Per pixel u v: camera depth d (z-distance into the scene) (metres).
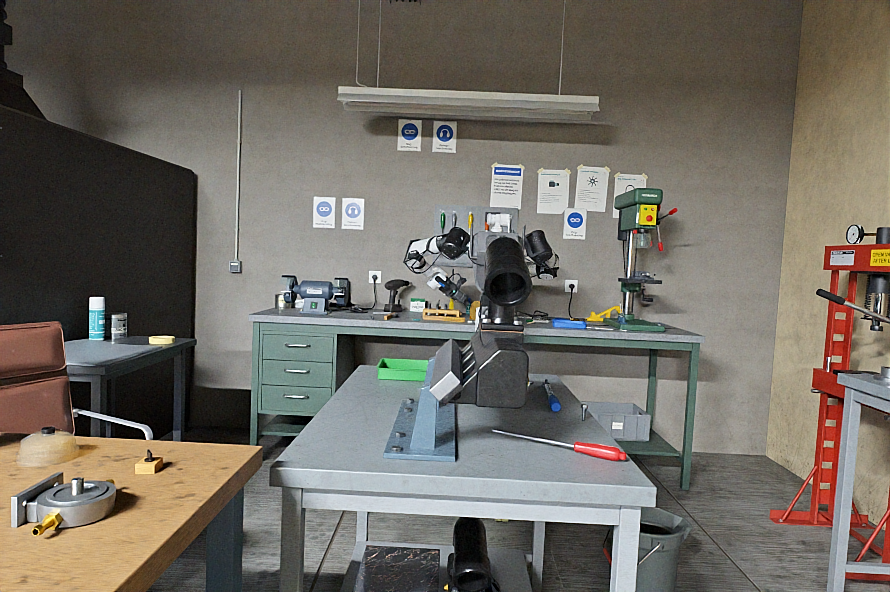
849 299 2.936
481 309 2.940
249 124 4.033
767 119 3.948
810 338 3.646
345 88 3.524
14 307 2.409
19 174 2.402
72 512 0.753
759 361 4.054
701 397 4.080
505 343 1.271
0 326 1.869
